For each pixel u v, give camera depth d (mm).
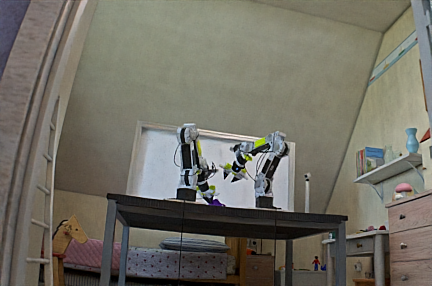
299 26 3338
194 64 3244
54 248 2172
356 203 3592
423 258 1872
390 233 2221
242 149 2246
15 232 439
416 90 2932
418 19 1085
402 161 2666
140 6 2932
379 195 3170
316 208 4204
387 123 3281
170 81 3249
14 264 422
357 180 3191
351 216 3645
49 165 913
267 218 1871
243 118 3560
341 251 1987
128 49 3044
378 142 3380
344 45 3512
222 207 1811
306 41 3409
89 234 3334
